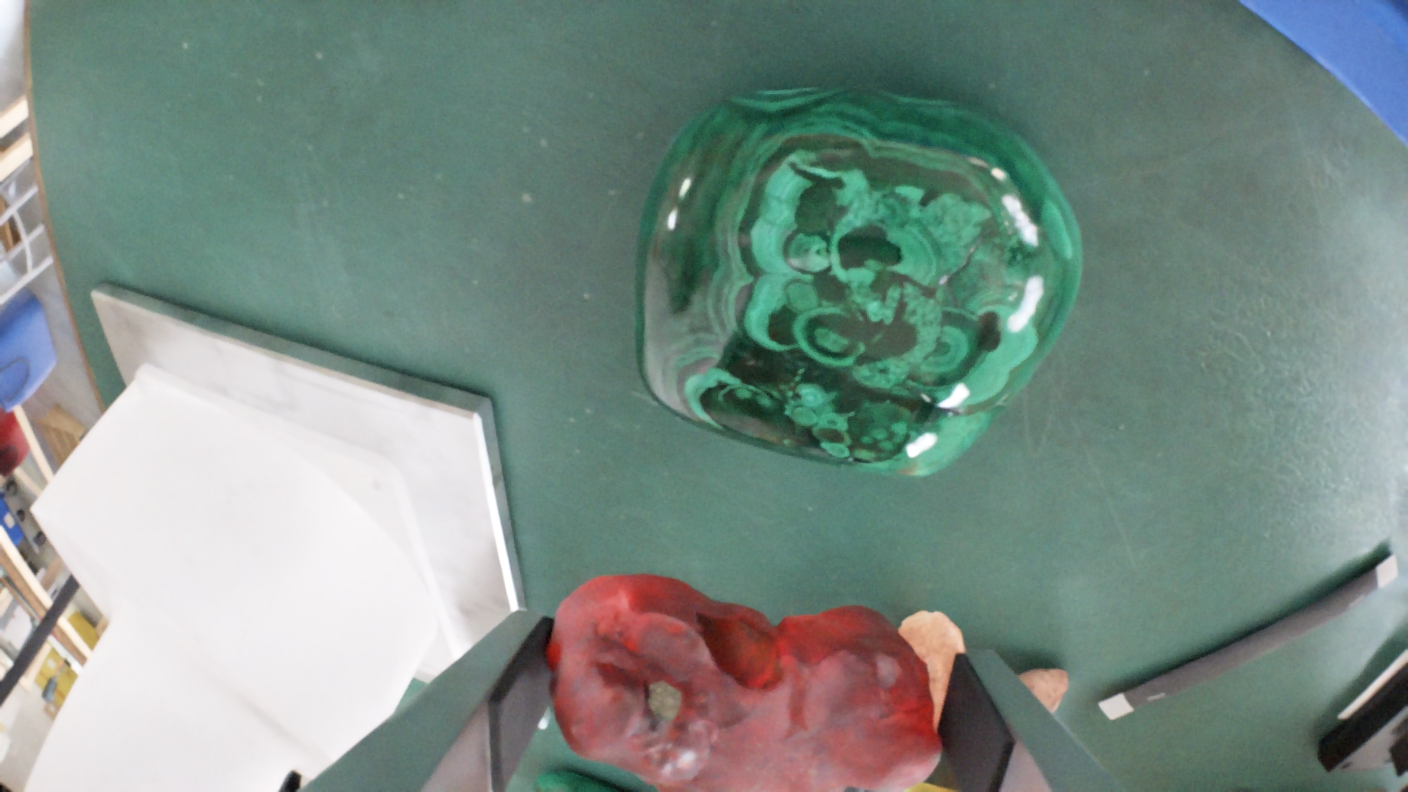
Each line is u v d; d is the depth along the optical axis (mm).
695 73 128
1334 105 87
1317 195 99
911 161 100
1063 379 143
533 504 218
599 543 220
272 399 213
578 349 176
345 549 215
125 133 175
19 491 3840
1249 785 226
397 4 132
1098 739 221
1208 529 153
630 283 160
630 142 140
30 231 1604
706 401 130
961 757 108
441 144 151
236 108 159
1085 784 77
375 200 165
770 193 106
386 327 190
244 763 181
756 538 199
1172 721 205
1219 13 89
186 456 206
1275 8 62
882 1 110
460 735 85
